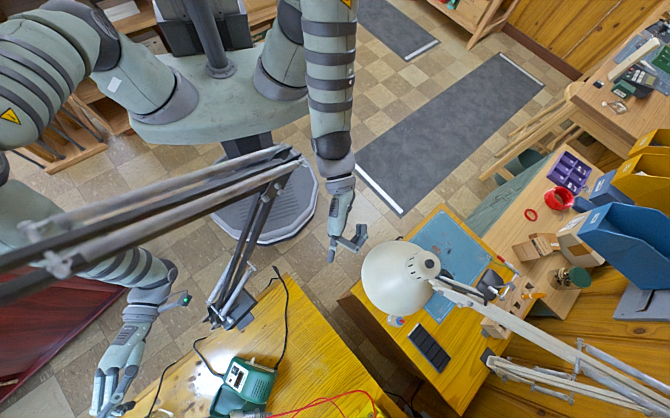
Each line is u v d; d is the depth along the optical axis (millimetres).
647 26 1552
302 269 1484
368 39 2405
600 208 827
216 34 651
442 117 2120
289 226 1306
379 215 1688
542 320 1000
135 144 1657
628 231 818
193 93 678
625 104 1208
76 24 439
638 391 346
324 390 635
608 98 1209
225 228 1263
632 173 950
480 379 710
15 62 336
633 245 704
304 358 657
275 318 685
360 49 2332
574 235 951
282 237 1364
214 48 671
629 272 755
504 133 2149
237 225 1271
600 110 1164
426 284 412
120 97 578
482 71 2435
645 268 716
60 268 156
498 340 758
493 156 2030
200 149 1706
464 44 2578
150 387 593
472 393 694
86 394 1141
